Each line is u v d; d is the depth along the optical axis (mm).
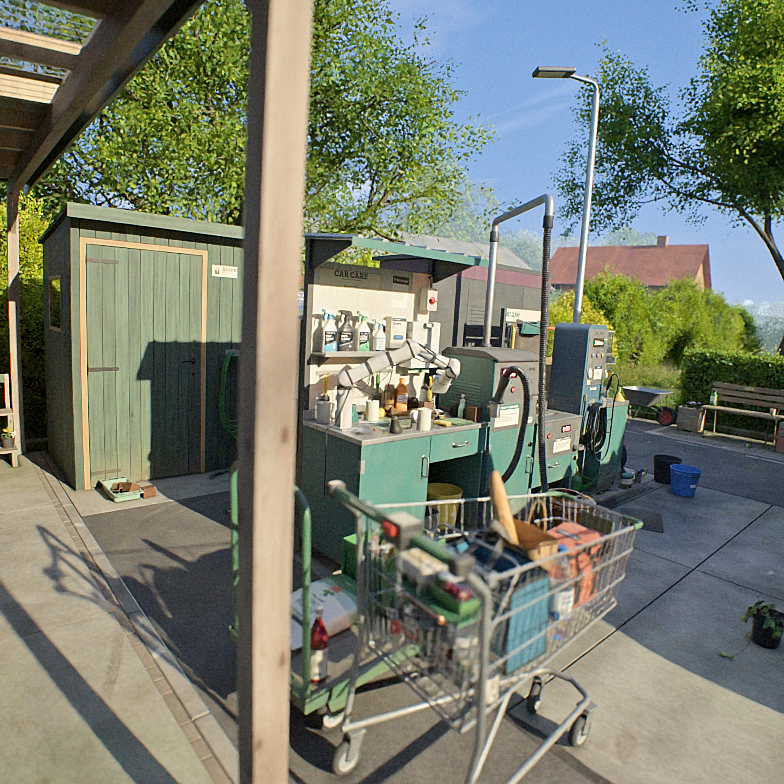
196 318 4675
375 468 2966
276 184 1029
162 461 4655
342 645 2096
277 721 1220
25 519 3599
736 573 3423
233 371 4985
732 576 3378
